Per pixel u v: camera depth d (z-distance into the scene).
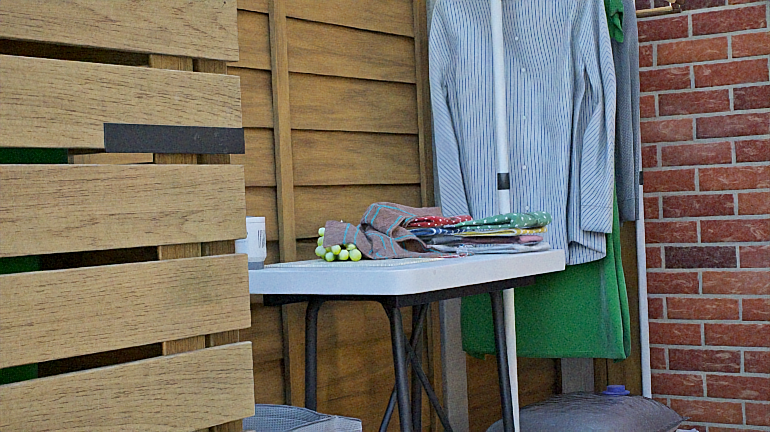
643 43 3.678
